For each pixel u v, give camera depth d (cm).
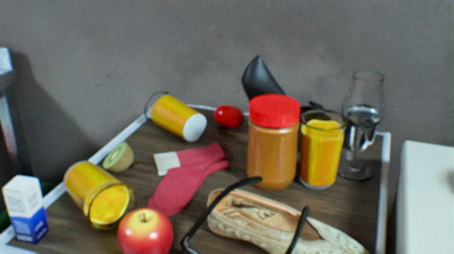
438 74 97.0
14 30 127.7
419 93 100.0
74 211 73.8
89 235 68.7
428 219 60.5
